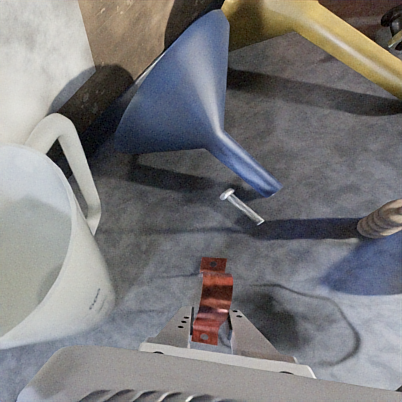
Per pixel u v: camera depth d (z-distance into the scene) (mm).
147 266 239
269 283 202
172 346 141
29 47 180
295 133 223
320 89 225
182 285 224
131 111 190
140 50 238
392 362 168
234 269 213
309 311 189
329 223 198
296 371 114
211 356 130
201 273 221
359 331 177
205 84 180
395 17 208
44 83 204
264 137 231
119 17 205
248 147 234
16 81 191
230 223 223
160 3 218
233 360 125
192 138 208
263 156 227
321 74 227
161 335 169
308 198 207
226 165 216
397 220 164
